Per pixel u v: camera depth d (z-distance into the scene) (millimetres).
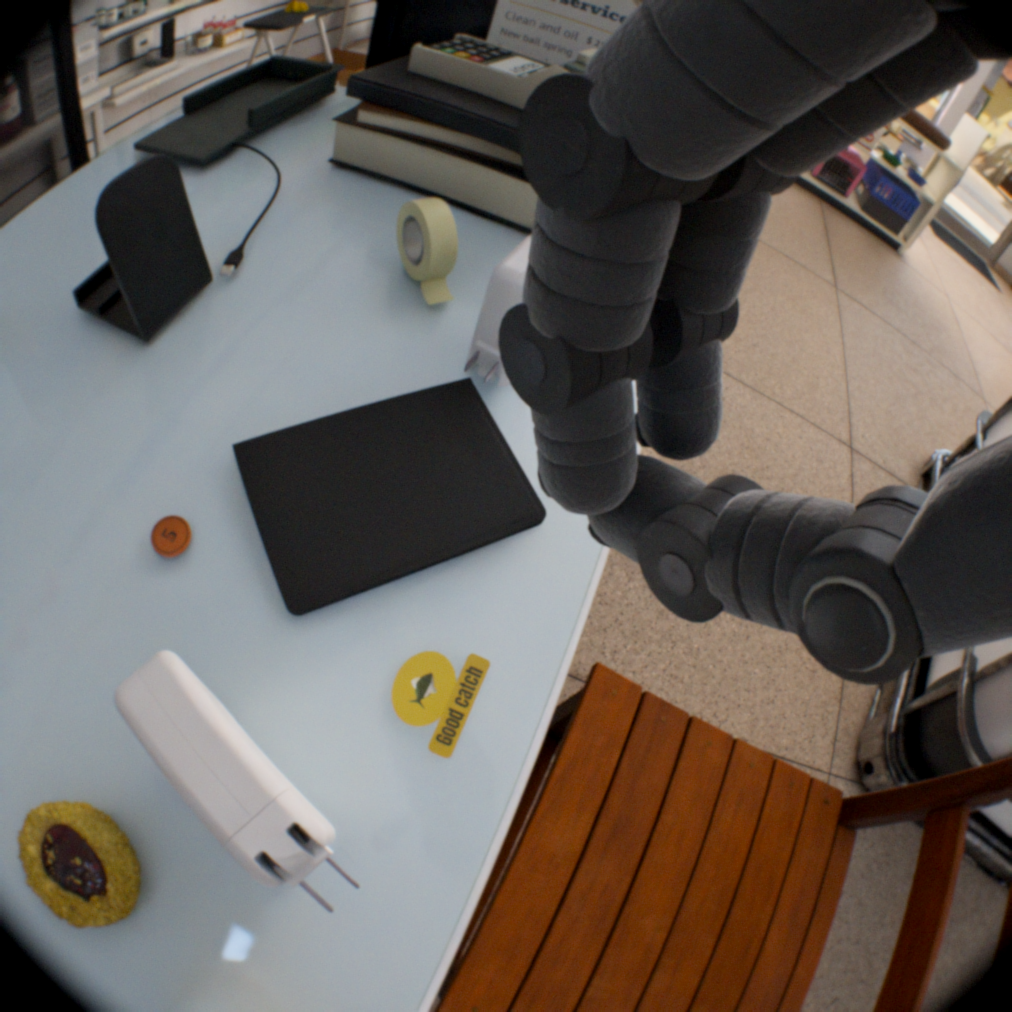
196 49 1264
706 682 1127
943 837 417
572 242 86
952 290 2906
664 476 131
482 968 420
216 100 466
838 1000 777
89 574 238
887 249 2791
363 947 190
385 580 270
